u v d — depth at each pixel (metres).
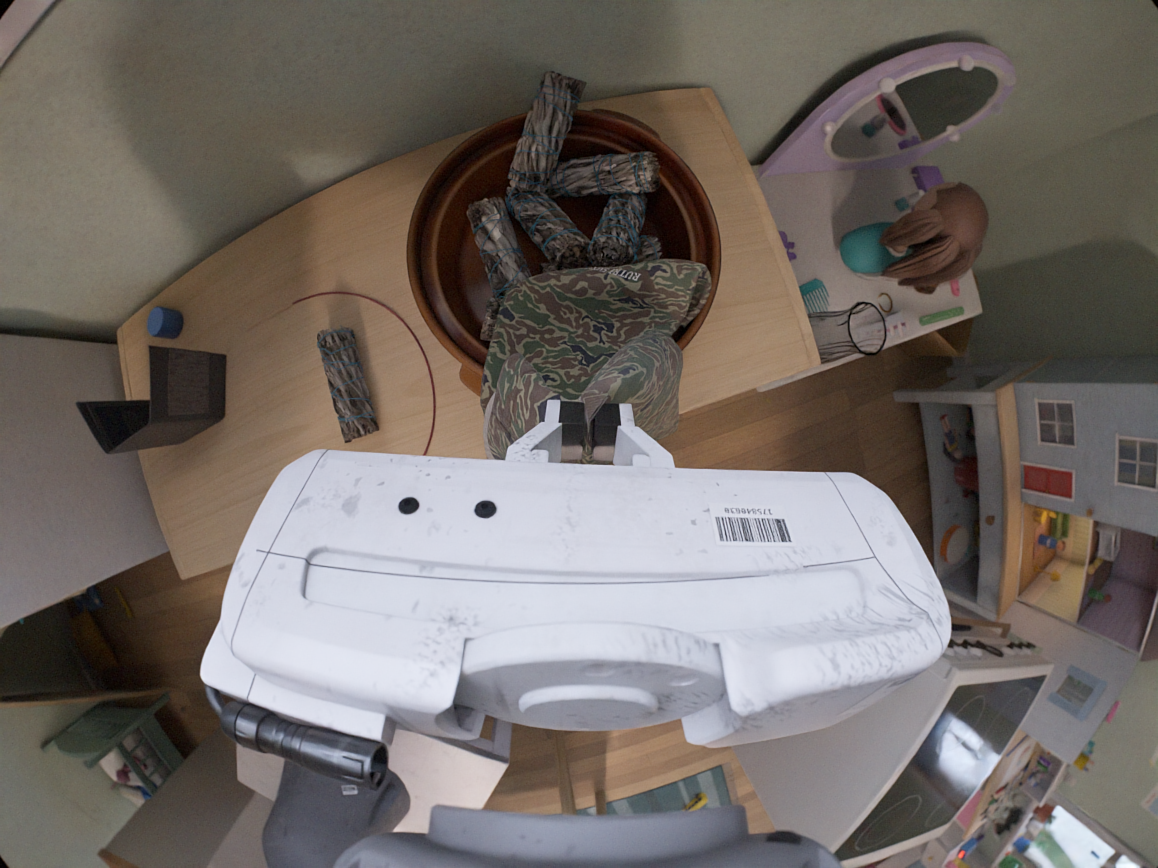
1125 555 0.584
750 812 1.461
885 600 0.084
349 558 0.092
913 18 0.221
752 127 0.489
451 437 0.365
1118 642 0.455
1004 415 0.819
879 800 0.480
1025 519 0.856
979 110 0.344
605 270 0.284
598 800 1.306
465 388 0.362
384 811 0.447
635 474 0.119
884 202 0.613
